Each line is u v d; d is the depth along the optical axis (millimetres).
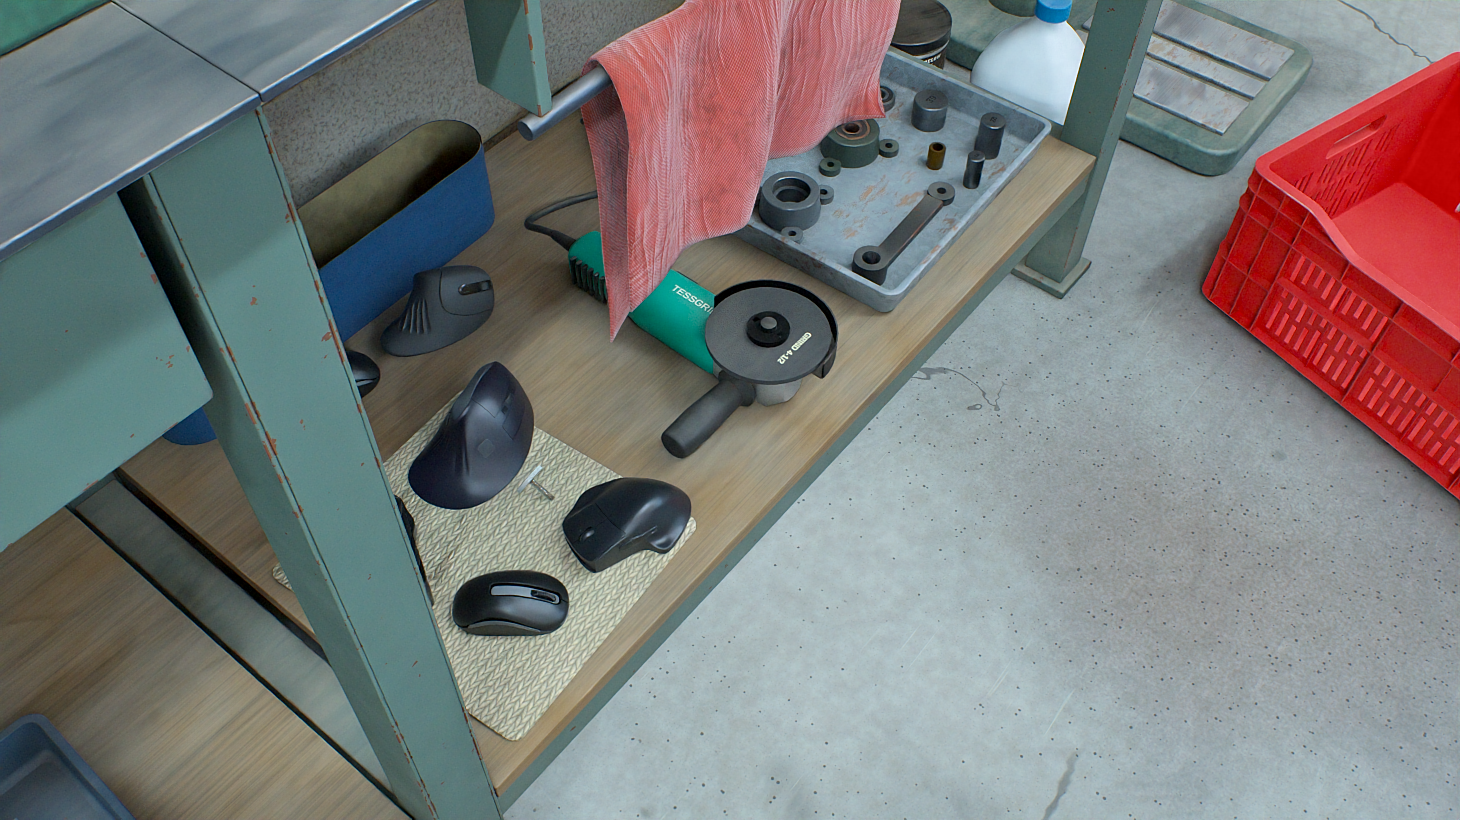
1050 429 1454
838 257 1313
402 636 725
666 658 1266
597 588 1063
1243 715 1236
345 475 605
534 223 1344
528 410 1164
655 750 1205
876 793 1181
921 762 1201
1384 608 1313
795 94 697
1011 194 1383
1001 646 1279
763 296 1171
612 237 652
